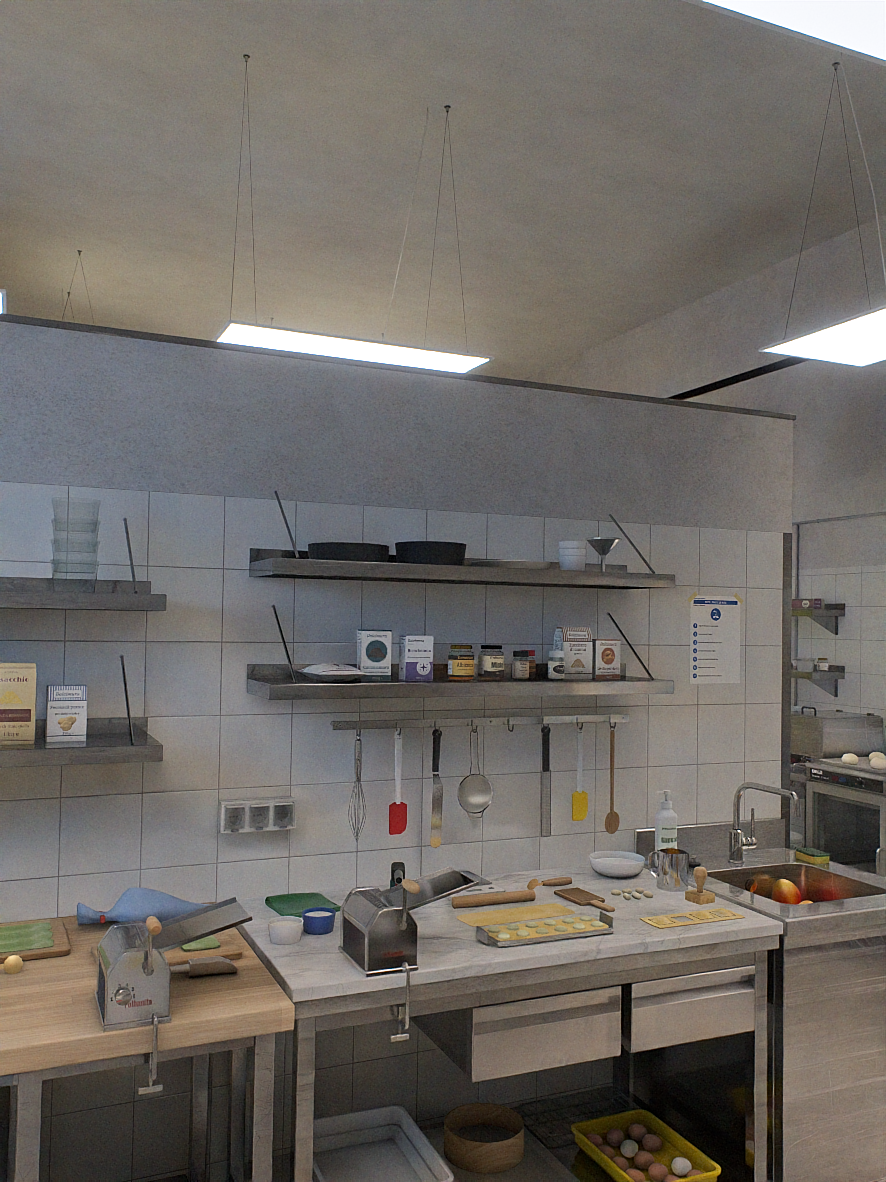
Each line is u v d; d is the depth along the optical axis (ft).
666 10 13.200
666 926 8.405
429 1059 9.810
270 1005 6.573
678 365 25.380
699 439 11.219
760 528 11.551
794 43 13.906
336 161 17.634
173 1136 8.826
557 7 13.167
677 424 11.100
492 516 10.164
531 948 7.804
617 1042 8.057
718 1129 9.461
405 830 9.739
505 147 17.014
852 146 16.826
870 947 9.145
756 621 11.511
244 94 14.486
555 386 10.449
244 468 9.150
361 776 9.565
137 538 8.763
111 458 8.685
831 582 20.547
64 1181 8.467
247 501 9.157
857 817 18.014
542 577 9.414
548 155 17.278
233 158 17.596
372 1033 9.577
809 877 10.734
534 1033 7.755
